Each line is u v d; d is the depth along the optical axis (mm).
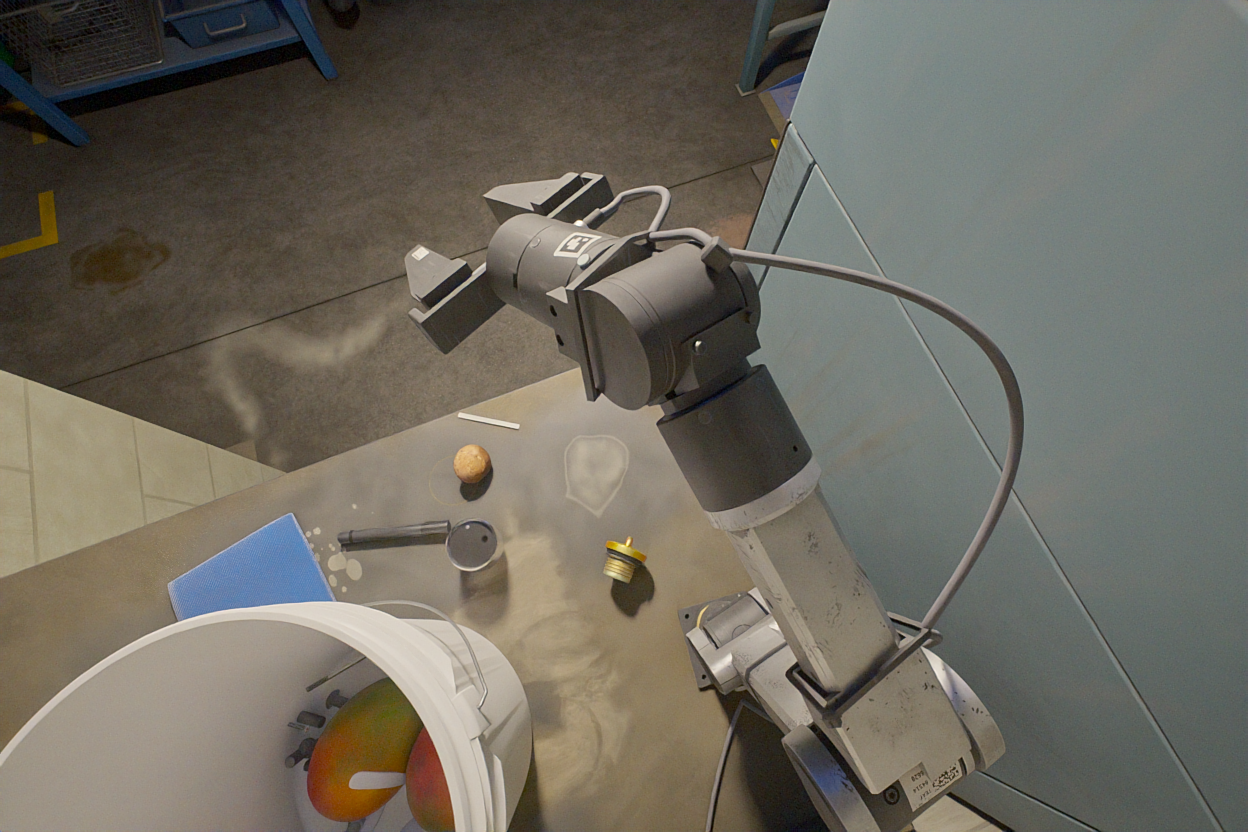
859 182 388
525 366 1774
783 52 2198
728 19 2250
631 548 682
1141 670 309
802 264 238
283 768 623
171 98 2093
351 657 680
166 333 1797
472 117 2081
